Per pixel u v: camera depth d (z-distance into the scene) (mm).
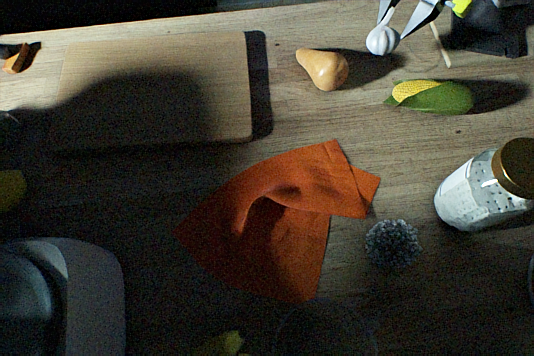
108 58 623
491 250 501
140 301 476
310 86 622
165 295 479
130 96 589
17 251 371
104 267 430
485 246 503
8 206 503
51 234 516
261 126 589
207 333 459
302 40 666
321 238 508
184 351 451
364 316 466
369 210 527
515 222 517
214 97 587
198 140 555
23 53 645
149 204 533
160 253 503
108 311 413
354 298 476
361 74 632
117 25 686
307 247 503
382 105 604
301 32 674
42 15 1785
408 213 524
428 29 675
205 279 488
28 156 569
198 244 506
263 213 521
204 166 559
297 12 696
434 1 489
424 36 668
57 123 568
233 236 494
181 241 508
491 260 495
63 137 558
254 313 469
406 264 478
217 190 540
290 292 478
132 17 1940
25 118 599
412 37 667
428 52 651
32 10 1750
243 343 416
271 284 483
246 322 465
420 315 466
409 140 575
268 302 475
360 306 472
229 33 645
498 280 484
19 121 597
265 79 629
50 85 627
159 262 498
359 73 633
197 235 512
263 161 560
